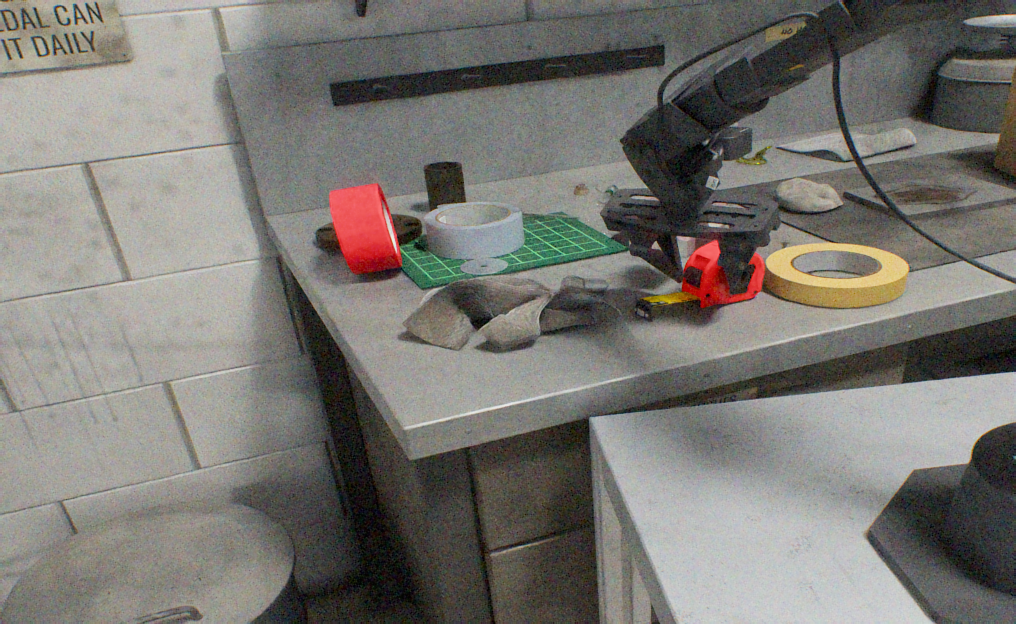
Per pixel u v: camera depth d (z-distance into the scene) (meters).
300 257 1.096
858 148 1.346
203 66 1.169
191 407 1.409
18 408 1.311
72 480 1.400
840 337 0.834
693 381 0.797
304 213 1.264
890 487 0.641
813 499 0.634
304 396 1.470
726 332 0.834
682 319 0.866
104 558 1.201
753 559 0.580
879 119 1.553
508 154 1.342
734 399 0.851
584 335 0.847
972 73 1.416
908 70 1.522
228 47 1.169
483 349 0.833
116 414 1.370
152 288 1.292
